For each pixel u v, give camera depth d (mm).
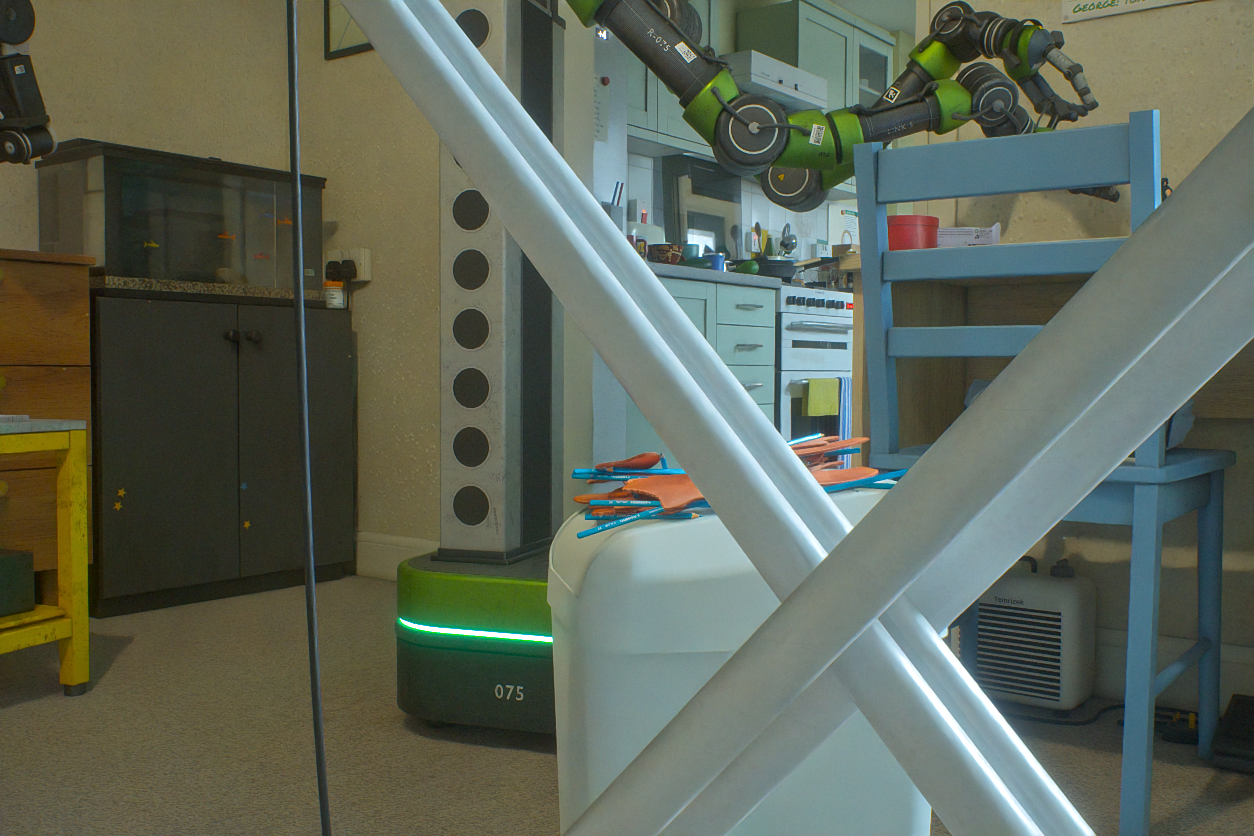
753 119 1664
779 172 1987
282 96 3431
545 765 1705
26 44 2096
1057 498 395
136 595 2753
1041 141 1441
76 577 2046
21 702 2015
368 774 1664
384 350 3208
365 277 3213
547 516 2032
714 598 903
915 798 952
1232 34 1936
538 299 1980
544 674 1730
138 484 2709
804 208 2028
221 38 3270
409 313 3144
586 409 2966
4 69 2077
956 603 420
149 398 2724
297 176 817
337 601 2906
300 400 822
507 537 1882
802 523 393
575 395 2931
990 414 304
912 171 1537
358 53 3238
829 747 931
